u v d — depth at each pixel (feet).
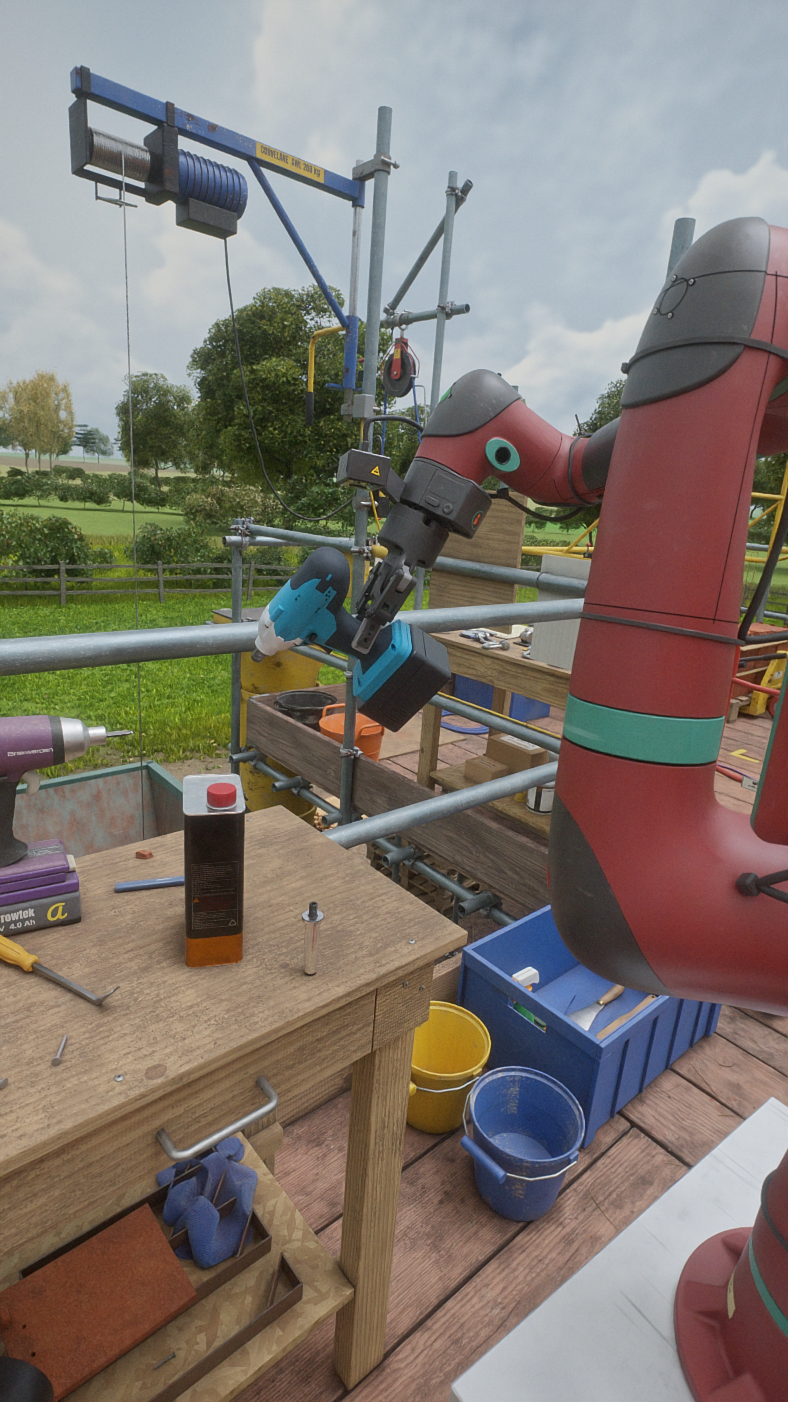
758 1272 1.625
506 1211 4.543
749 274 1.383
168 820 21.997
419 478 2.680
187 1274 3.440
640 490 1.497
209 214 7.417
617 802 1.560
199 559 78.636
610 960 1.621
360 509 9.069
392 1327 3.934
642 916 1.550
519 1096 4.991
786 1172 1.600
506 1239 4.454
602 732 1.567
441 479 2.657
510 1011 5.473
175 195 7.109
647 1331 1.766
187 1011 2.460
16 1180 1.992
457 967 6.001
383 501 9.187
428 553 2.723
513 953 6.171
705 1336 1.734
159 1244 3.425
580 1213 4.641
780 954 1.491
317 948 2.658
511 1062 5.540
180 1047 2.304
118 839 21.857
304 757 11.164
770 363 1.398
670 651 1.485
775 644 16.432
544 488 2.816
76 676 44.219
